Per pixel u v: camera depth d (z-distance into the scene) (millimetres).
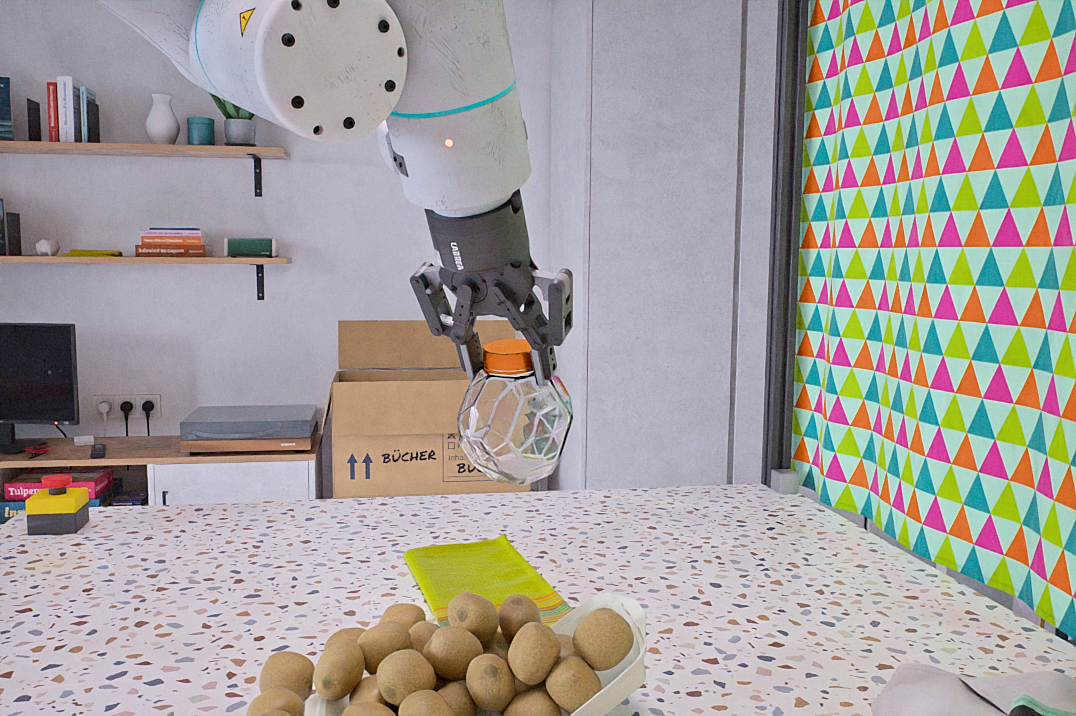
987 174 1193
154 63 3201
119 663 960
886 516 1439
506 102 660
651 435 2971
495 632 866
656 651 1003
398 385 3074
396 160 695
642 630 800
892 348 1426
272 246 3177
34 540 1363
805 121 1682
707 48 2861
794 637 1042
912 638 1042
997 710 824
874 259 1488
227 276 3317
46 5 3126
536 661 779
